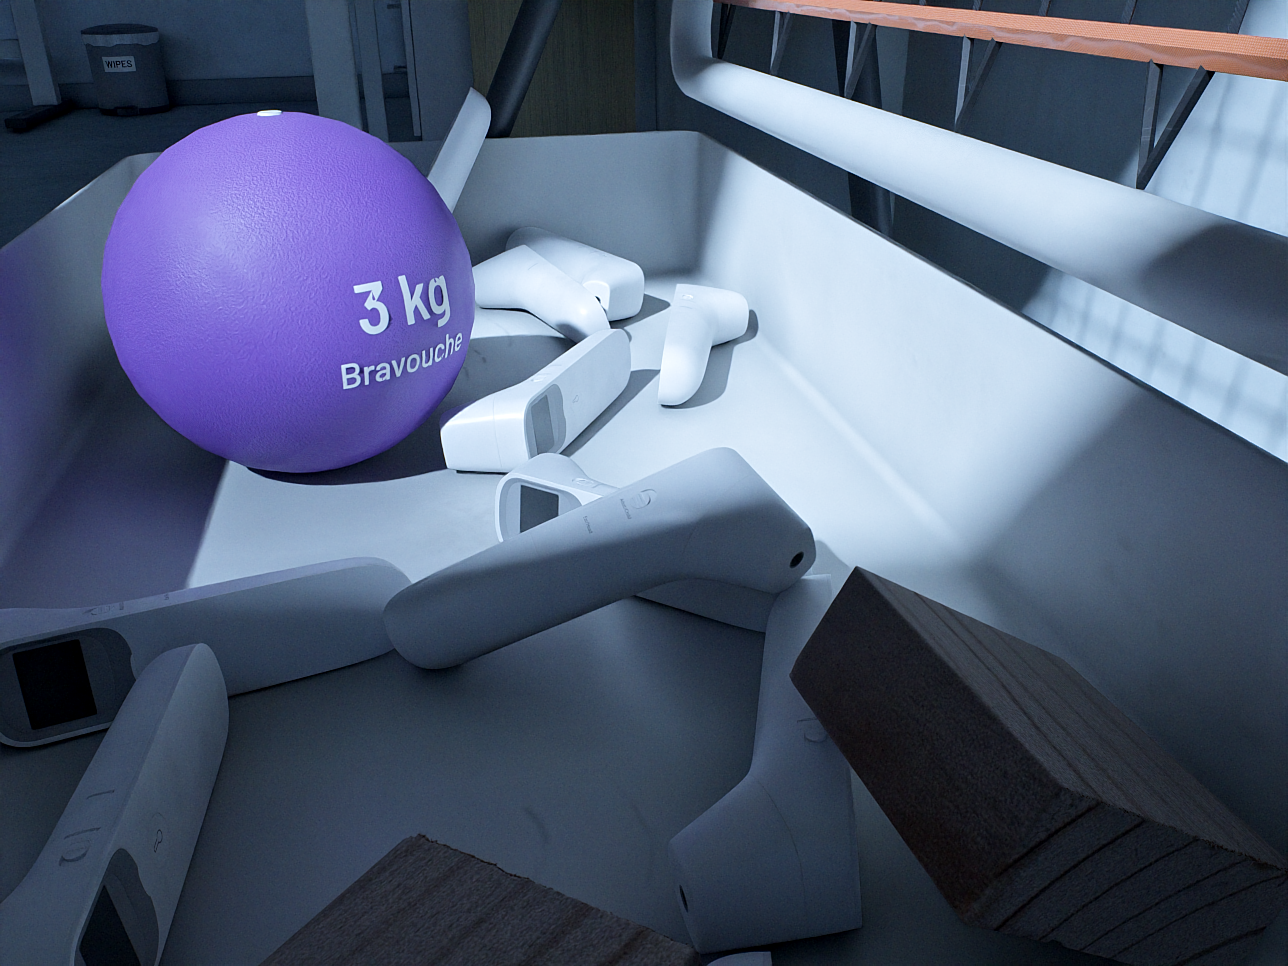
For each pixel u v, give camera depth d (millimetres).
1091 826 221
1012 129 977
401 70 3629
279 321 443
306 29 4202
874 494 504
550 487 432
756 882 260
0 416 479
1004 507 418
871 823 314
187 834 302
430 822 316
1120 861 229
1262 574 288
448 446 517
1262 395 712
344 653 383
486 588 364
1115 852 227
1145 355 825
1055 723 255
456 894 223
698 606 411
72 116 3946
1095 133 859
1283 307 231
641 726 355
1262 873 248
